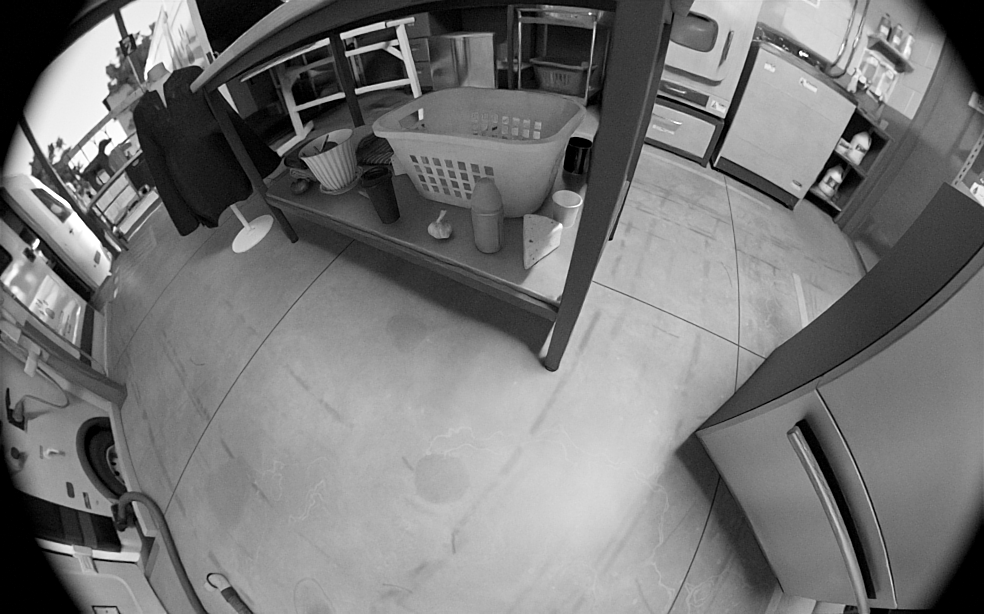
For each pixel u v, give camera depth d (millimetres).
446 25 1746
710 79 1046
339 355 826
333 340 856
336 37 761
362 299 943
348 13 220
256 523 512
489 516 590
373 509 587
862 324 257
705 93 1128
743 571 423
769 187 1303
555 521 579
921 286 123
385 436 696
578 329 867
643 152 1533
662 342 834
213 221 929
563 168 838
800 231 1197
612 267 1002
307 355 824
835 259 1082
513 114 719
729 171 1410
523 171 549
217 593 331
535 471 650
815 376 304
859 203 1035
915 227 194
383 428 708
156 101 397
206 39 617
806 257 1071
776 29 809
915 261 159
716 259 1033
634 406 730
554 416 727
